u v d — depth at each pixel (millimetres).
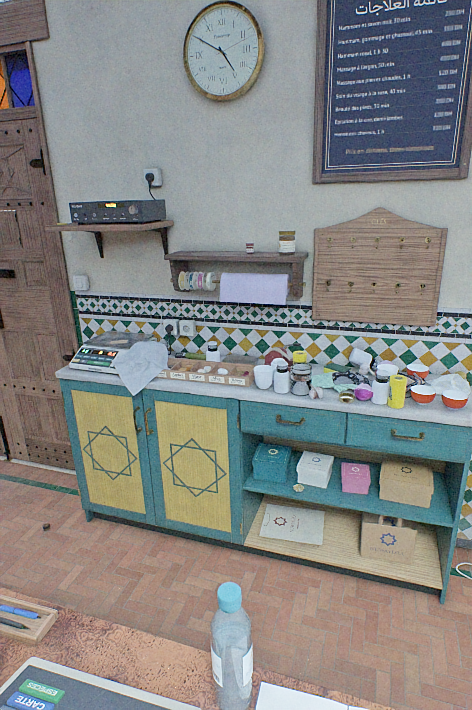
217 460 2009
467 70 1561
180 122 1945
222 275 1988
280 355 2023
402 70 1621
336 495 1954
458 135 1634
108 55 1946
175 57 1862
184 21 1804
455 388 1744
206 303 2197
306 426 1799
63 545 2293
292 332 2107
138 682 737
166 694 718
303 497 1949
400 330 1946
